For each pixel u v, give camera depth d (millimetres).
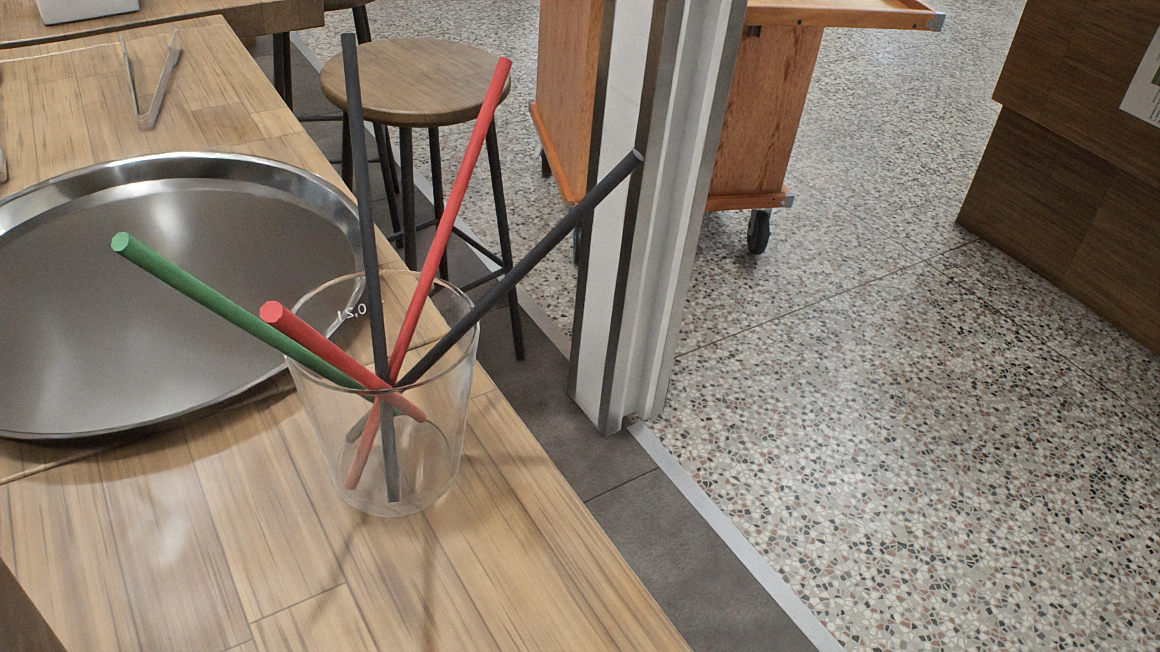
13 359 410
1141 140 1836
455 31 3376
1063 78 1960
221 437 387
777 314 2019
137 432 375
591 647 320
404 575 338
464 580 338
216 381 412
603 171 1347
